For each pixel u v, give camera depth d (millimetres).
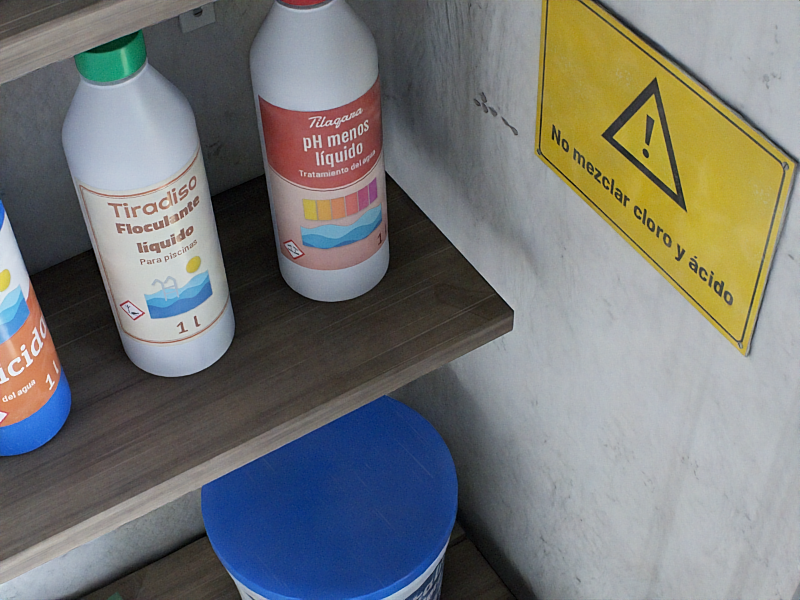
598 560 1025
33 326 741
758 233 637
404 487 1046
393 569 990
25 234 882
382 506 1034
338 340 853
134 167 691
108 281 775
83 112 685
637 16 656
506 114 837
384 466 1061
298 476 1057
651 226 728
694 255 700
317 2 710
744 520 780
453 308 870
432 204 1015
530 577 1194
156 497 780
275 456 1071
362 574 990
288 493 1045
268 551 1007
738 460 757
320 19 719
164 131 694
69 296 888
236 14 860
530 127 815
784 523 738
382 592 982
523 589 1227
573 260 841
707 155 649
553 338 921
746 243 651
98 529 769
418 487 1046
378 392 839
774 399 694
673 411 805
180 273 763
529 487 1092
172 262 753
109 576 1214
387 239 877
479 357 1066
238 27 869
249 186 960
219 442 798
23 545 747
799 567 720
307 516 1029
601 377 878
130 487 776
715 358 733
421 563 993
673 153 676
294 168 781
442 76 898
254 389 826
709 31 607
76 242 915
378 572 989
